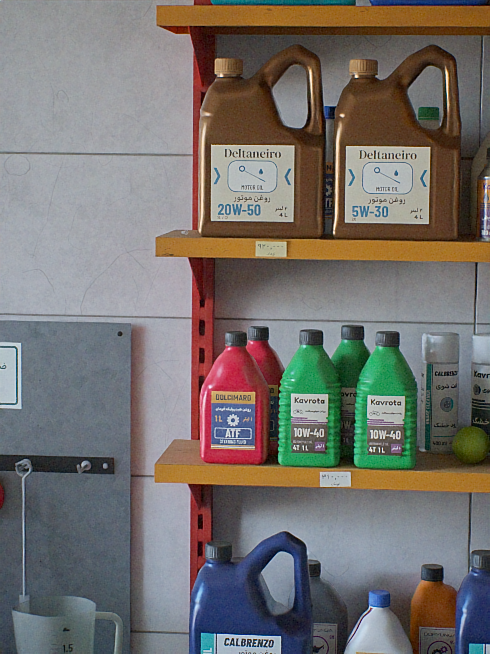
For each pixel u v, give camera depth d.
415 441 2.755
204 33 2.925
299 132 2.732
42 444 3.057
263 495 3.040
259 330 2.857
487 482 2.734
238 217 2.729
